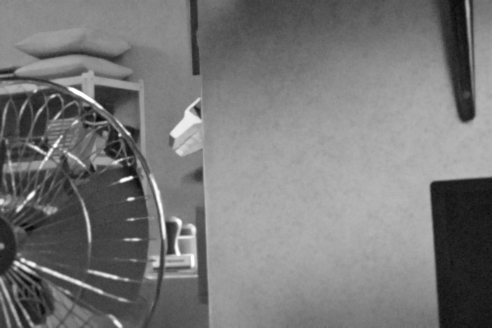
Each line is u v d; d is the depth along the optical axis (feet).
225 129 4.946
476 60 4.455
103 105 12.413
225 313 4.850
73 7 18.957
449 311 3.810
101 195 4.907
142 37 18.244
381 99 4.623
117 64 18.418
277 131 4.827
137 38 18.287
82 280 4.803
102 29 18.631
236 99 4.936
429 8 4.568
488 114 4.410
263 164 4.841
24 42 17.630
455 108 4.474
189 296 5.585
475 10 4.478
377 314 4.534
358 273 4.590
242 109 4.917
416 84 4.560
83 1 18.873
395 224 4.539
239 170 4.892
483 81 4.433
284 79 4.838
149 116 18.026
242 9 4.970
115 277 4.681
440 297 3.829
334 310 4.621
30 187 18.976
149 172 4.805
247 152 4.883
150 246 17.758
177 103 17.807
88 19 18.785
